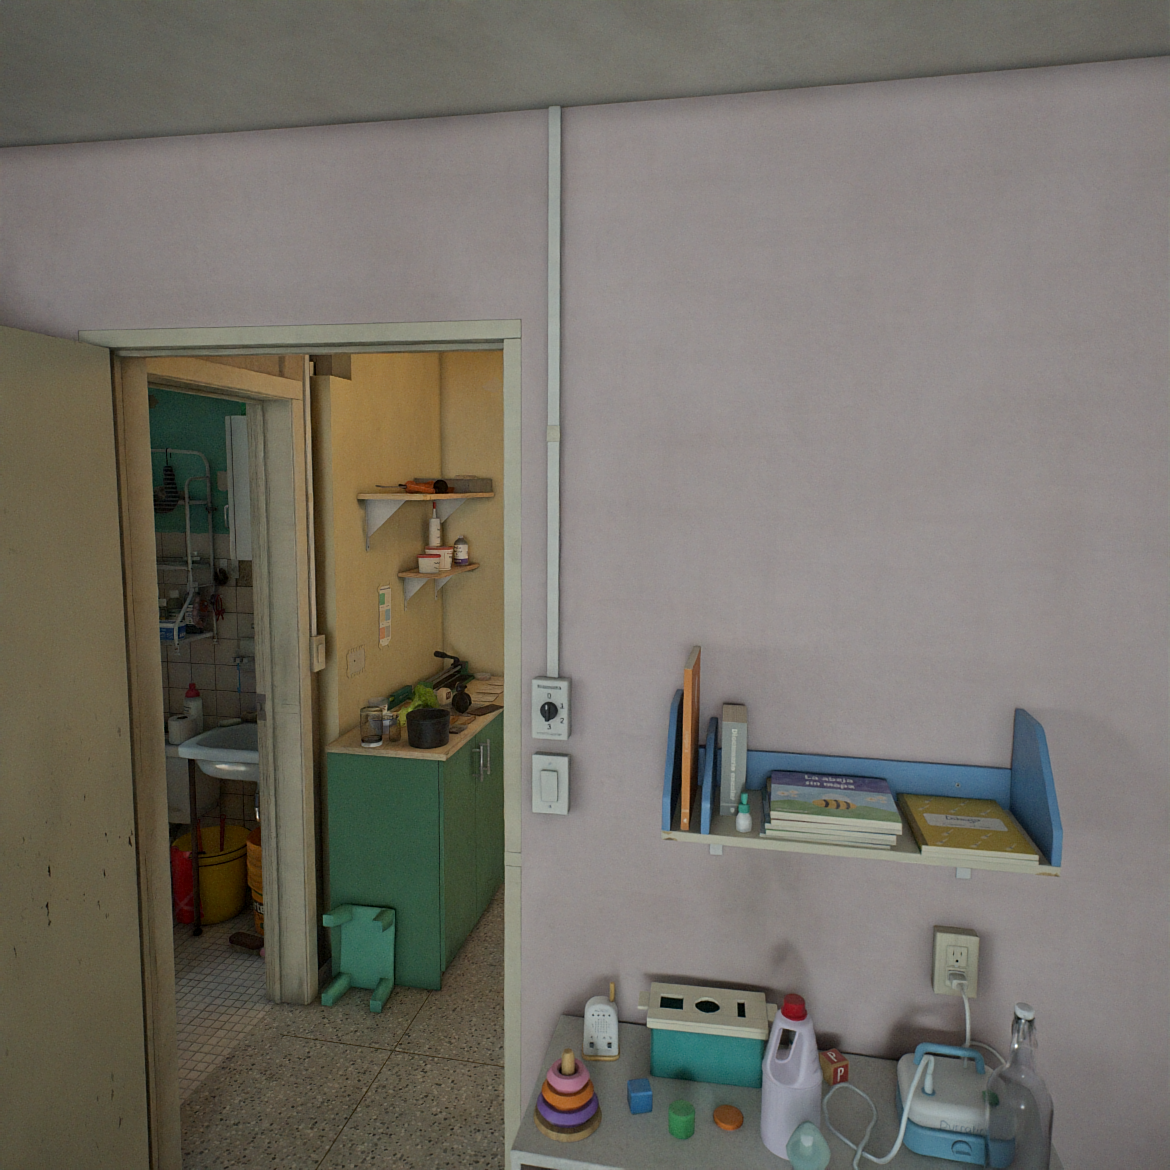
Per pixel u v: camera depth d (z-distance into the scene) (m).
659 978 1.688
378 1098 2.502
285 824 2.881
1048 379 1.436
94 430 1.733
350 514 3.142
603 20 1.254
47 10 1.251
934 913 1.568
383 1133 2.370
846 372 1.497
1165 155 1.370
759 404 1.532
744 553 1.566
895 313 1.472
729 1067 1.525
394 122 1.608
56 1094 1.690
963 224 1.436
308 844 2.897
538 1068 1.761
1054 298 1.422
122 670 1.831
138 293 1.750
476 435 3.970
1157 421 1.411
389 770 2.972
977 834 1.363
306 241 1.667
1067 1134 1.565
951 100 1.420
